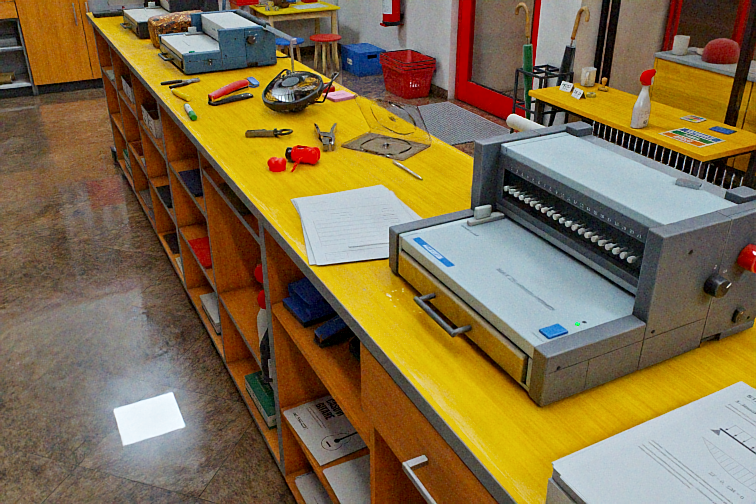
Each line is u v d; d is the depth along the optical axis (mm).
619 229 988
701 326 996
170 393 2349
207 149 1803
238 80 2209
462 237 1167
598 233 1044
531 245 1140
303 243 1332
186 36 2760
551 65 4324
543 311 966
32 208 3691
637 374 974
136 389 2369
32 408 2287
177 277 3038
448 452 907
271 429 2061
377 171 1659
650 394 936
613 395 935
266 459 2078
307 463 1920
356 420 1294
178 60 2522
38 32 5455
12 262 3167
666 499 704
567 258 1100
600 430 876
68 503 1936
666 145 3170
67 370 2464
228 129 1948
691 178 1062
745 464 745
